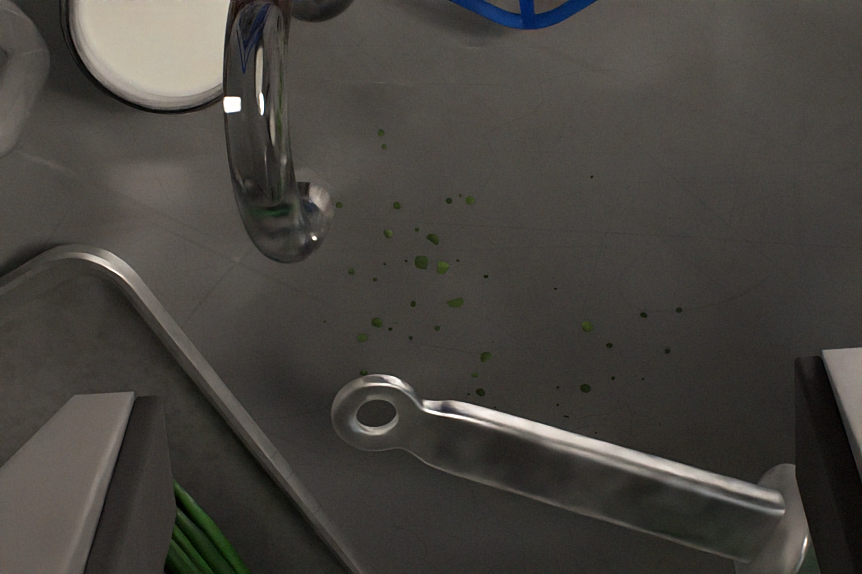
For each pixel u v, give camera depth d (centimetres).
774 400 71.6
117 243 72.0
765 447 72.5
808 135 67.2
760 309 70.2
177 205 71.1
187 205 71.1
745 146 67.6
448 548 75.9
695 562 75.0
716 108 67.2
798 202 68.3
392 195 70.0
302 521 76.1
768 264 69.4
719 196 68.5
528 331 71.6
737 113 67.2
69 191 71.4
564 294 70.8
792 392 71.4
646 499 63.6
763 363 71.1
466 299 71.4
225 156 70.1
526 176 69.1
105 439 16.2
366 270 71.3
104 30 63.4
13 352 74.4
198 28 63.0
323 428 74.3
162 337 70.4
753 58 66.3
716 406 72.0
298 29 67.7
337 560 76.6
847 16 65.3
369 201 70.2
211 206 71.0
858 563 14.0
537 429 62.4
